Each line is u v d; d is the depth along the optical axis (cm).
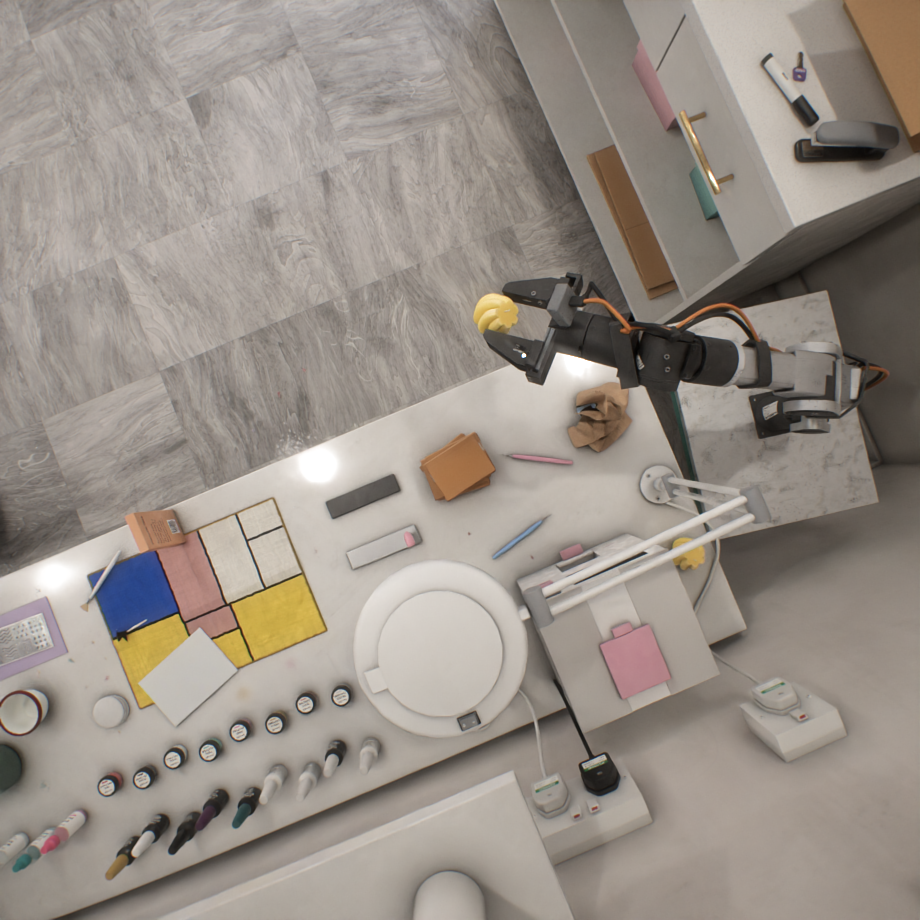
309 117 178.4
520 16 169.9
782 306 108.9
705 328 108.6
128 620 97.2
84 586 97.6
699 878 56.0
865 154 85.8
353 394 175.3
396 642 56.1
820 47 87.3
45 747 96.5
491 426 98.9
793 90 85.3
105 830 96.1
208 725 96.8
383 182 177.8
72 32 179.1
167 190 177.4
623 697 77.8
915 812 52.7
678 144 137.8
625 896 57.5
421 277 176.7
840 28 87.5
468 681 56.0
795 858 53.7
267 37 179.3
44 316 175.7
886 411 154.8
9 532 173.2
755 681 76.6
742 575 126.7
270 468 98.5
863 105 87.0
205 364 175.4
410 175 177.9
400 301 176.4
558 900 53.2
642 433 99.0
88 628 97.3
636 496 98.6
